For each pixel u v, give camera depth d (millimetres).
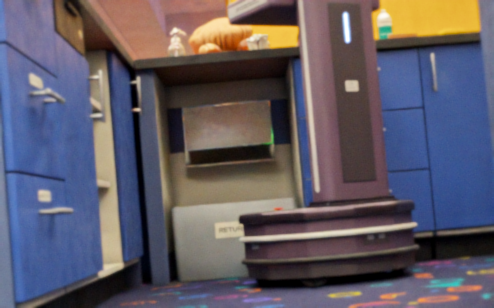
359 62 3218
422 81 3883
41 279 1958
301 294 2898
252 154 4379
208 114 4461
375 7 3388
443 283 2852
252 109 4463
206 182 4437
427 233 3867
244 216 3265
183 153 4444
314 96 3159
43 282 1974
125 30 14211
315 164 3171
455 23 6218
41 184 2038
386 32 4345
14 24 1908
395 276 3273
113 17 13239
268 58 3897
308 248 3085
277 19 3412
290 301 2708
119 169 3364
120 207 3356
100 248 2756
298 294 2907
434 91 3881
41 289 1949
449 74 3885
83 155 2603
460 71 3886
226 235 3888
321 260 3066
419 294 2590
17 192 1818
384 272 3501
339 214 3073
